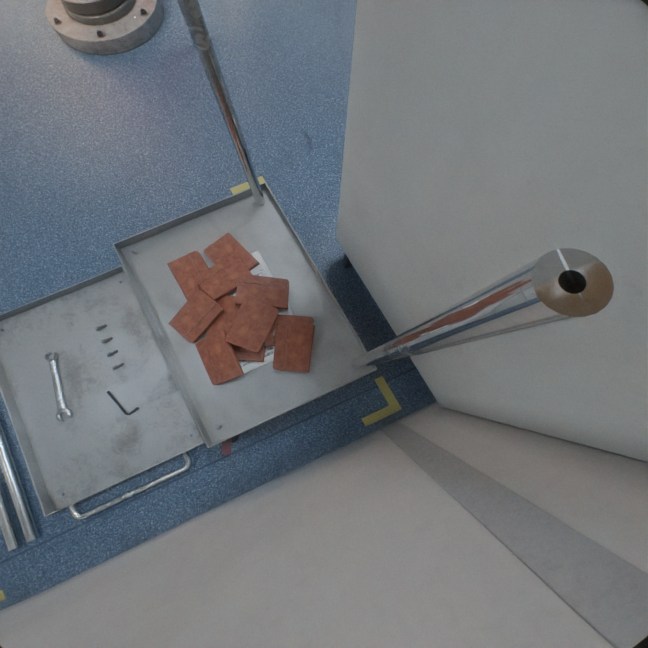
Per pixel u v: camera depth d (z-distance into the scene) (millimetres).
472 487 356
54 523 792
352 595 280
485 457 415
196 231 818
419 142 331
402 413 839
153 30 1089
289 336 720
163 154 1005
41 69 1074
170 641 336
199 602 386
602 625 169
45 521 793
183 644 322
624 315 224
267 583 358
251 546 473
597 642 164
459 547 277
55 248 942
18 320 895
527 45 194
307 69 1068
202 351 735
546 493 295
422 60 273
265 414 724
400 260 532
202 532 645
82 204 971
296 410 843
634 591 179
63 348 878
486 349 422
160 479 785
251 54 1082
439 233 384
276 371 744
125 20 1054
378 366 865
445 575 254
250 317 718
